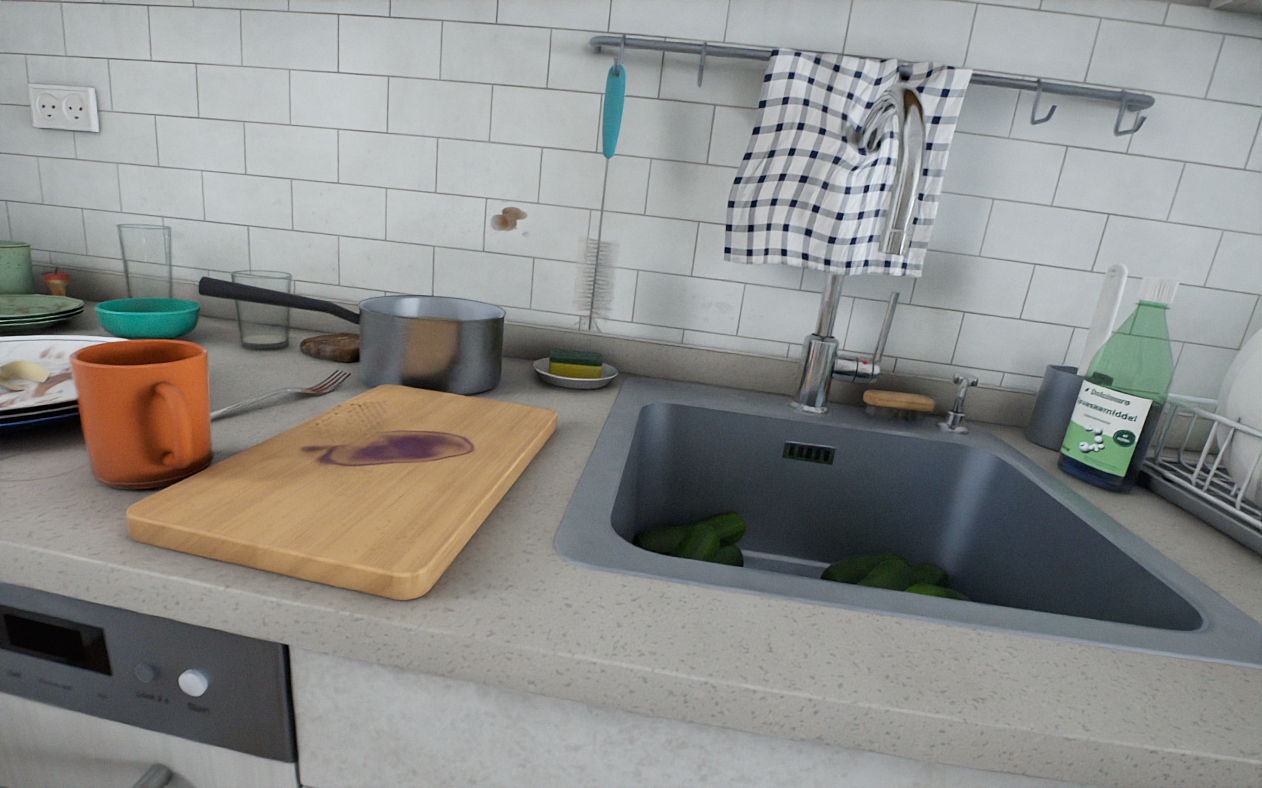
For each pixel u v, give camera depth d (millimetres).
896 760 337
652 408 754
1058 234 764
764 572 401
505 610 336
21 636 391
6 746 435
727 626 344
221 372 682
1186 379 791
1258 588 448
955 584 737
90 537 352
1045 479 632
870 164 683
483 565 376
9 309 788
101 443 395
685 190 807
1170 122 712
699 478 781
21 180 921
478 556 385
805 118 695
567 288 863
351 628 320
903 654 335
